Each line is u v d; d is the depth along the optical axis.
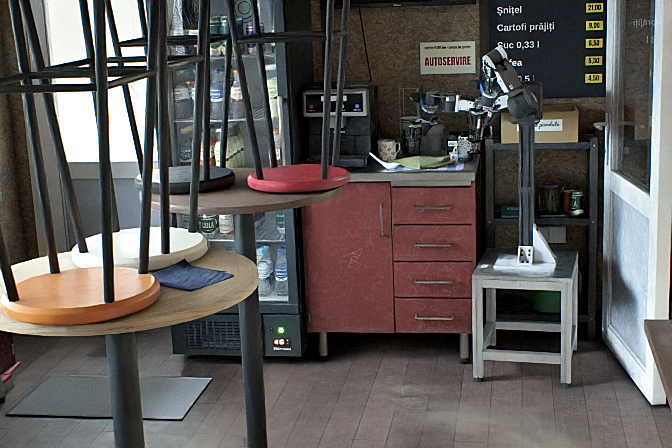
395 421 4.236
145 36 3.623
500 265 4.582
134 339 2.522
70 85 2.042
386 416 4.287
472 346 5.035
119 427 2.545
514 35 5.035
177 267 2.535
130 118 3.418
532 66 5.055
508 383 4.573
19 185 5.630
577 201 4.944
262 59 3.568
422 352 4.984
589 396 4.401
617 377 4.589
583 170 5.141
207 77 3.341
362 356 4.964
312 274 4.790
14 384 4.796
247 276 2.472
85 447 4.117
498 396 4.440
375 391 4.546
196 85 2.685
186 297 2.329
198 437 4.164
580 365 4.743
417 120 4.808
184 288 2.378
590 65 5.011
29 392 4.694
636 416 4.190
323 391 4.569
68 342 5.325
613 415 4.208
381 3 5.038
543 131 4.868
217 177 3.481
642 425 4.107
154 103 2.320
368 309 4.785
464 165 4.685
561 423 4.155
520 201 4.564
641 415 4.198
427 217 4.645
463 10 5.058
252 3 3.545
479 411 4.298
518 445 3.981
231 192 3.437
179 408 4.433
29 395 4.640
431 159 4.673
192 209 2.730
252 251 3.573
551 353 4.508
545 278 4.414
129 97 3.401
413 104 5.199
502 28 5.037
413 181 4.639
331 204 4.701
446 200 4.614
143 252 2.365
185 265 2.550
